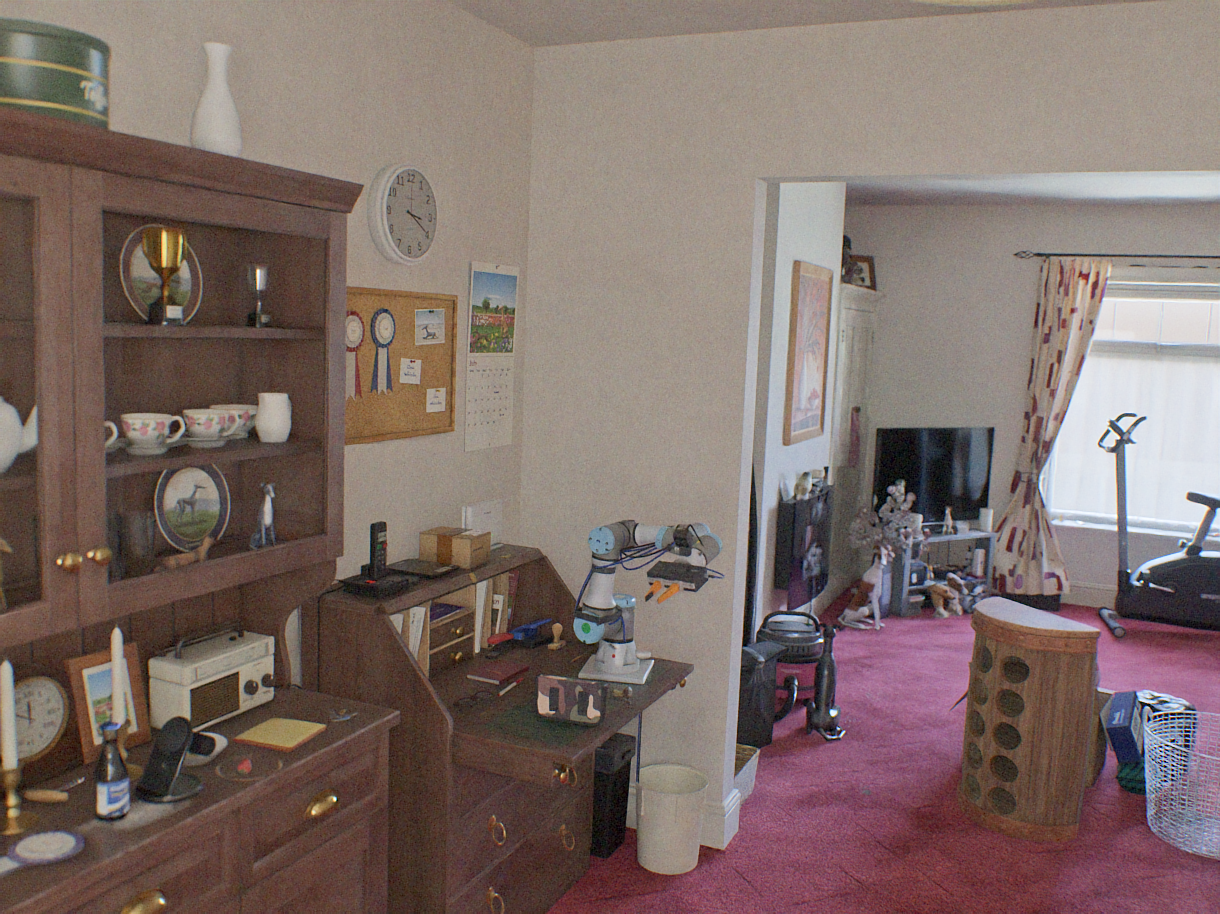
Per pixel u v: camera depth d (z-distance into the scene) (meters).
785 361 5.472
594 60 3.505
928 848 3.621
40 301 1.634
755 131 3.304
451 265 3.251
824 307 6.062
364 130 2.819
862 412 7.402
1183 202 6.580
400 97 2.948
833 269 6.266
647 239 3.486
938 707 5.039
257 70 2.448
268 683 2.330
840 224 6.335
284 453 2.212
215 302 2.335
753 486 5.284
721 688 3.521
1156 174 2.905
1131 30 2.847
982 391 7.278
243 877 1.968
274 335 2.155
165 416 2.025
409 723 2.594
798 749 4.464
